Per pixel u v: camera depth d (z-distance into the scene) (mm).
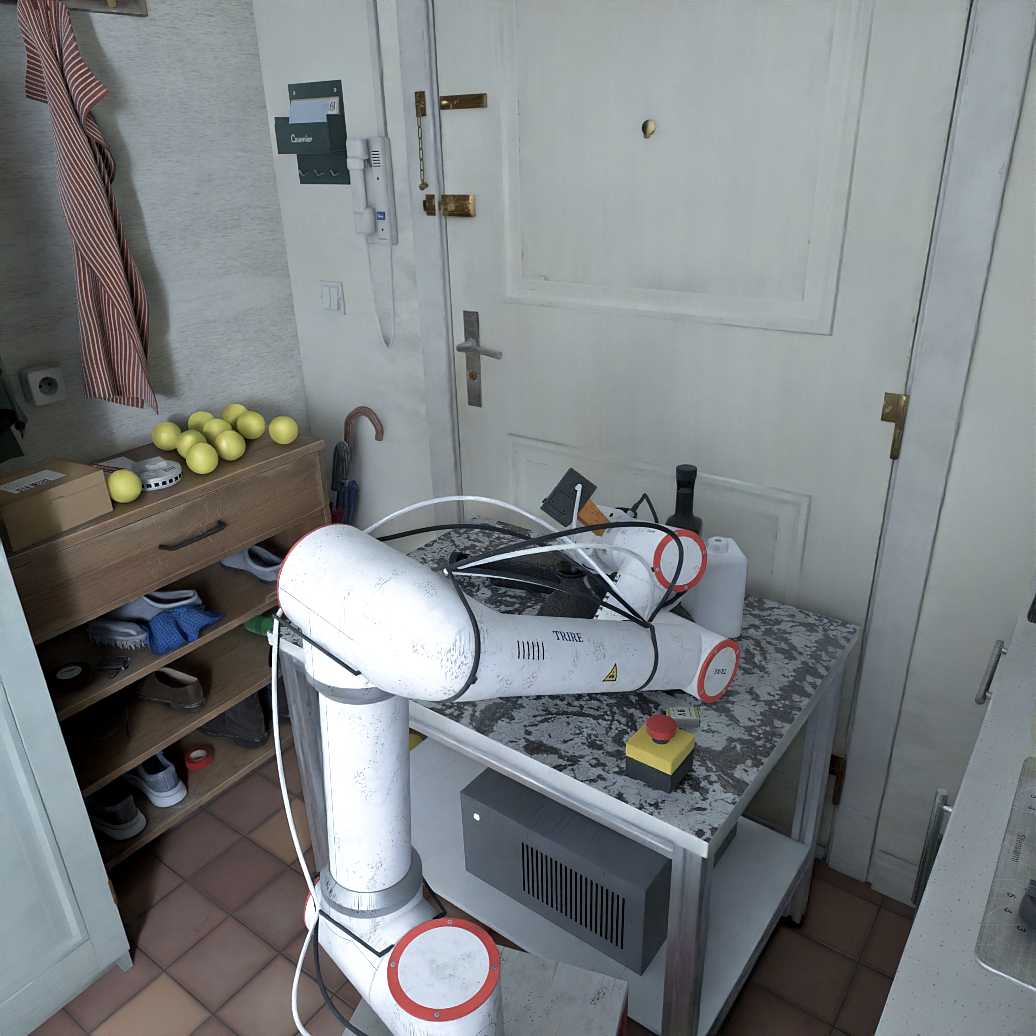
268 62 2006
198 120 1928
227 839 1994
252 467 1827
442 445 2099
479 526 907
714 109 1441
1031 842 757
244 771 2028
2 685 1334
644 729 1138
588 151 1604
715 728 1219
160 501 1664
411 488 2245
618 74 1517
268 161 2100
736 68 1397
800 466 1582
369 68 1839
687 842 1046
